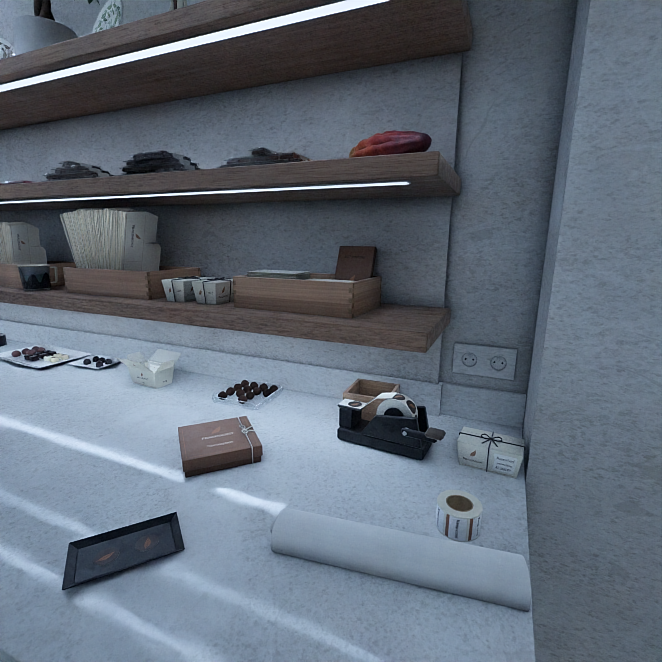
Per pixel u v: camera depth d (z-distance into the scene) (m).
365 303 0.929
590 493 0.750
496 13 0.870
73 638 0.470
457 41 0.846
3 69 1.046
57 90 1.151
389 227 1.040
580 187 0.659
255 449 0.834
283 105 1.089
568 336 0.711
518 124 0.895
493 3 0.869
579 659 0.824
